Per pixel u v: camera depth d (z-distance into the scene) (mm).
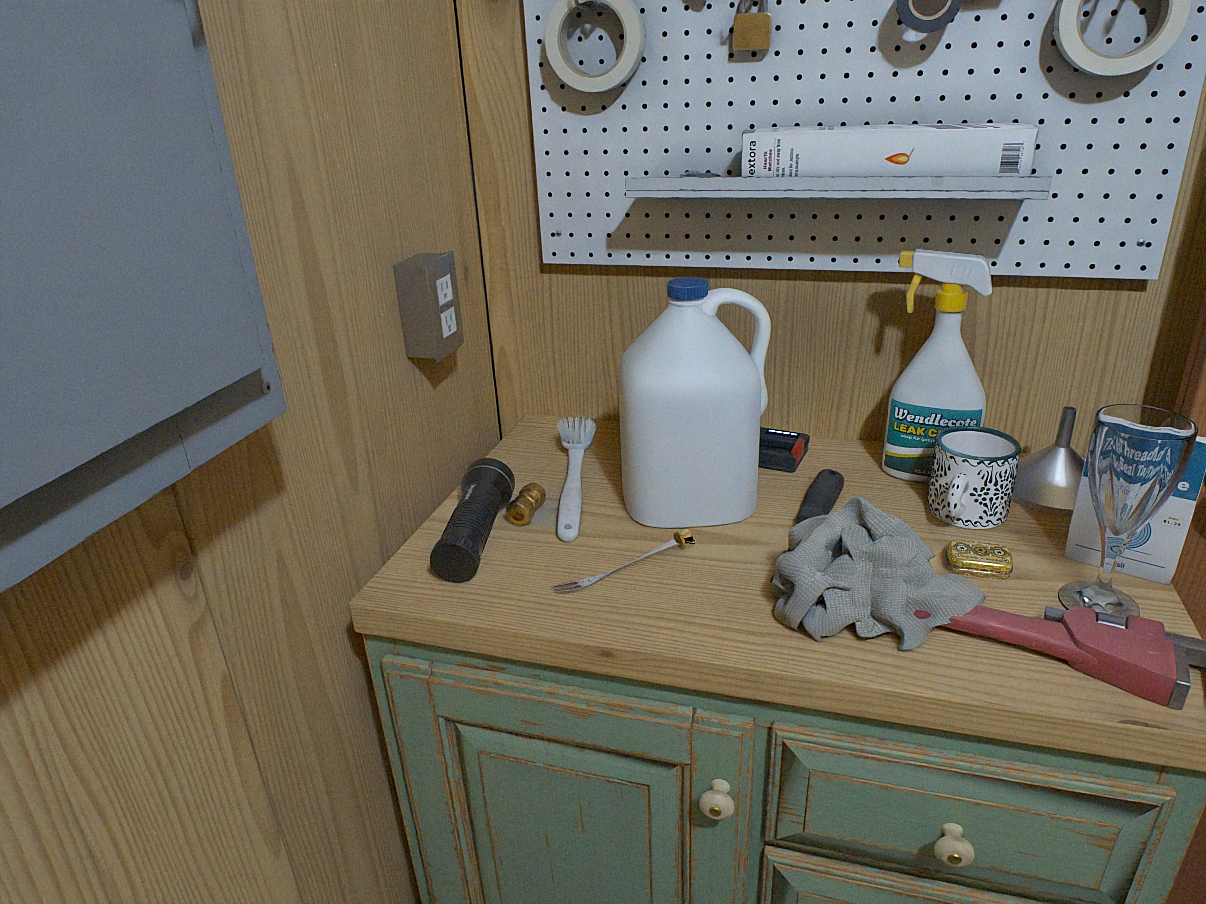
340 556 869
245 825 755
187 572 662
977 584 784
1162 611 733
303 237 766
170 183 464
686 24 915
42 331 396
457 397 1103
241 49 668
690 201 997
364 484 902
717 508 893
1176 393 950
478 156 1076
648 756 766
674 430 850
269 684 772
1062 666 676
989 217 908
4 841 524
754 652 712
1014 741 651
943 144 816
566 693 770
